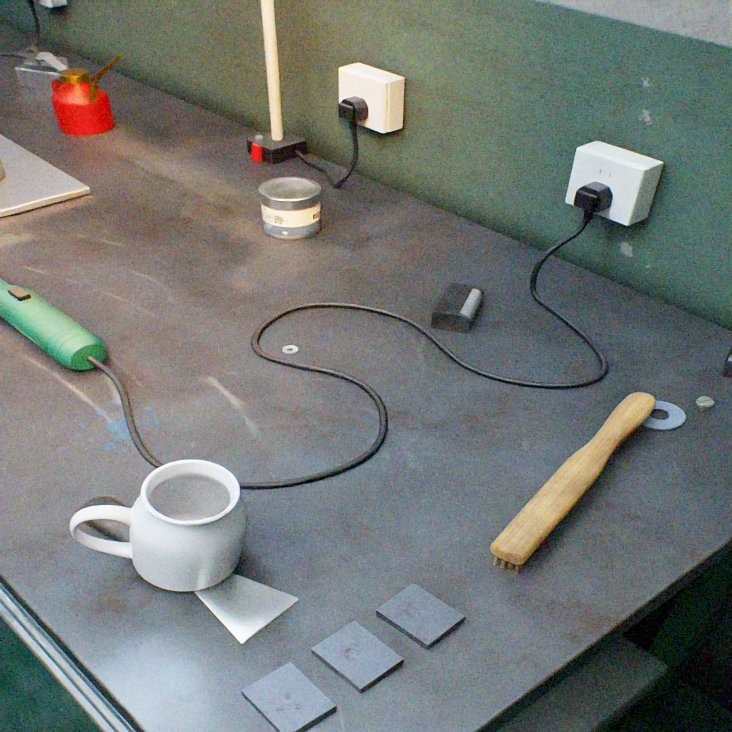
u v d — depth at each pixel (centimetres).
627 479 83.1
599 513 79.6
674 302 108.2
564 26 97.7
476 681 66.0
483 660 67.5
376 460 84.9
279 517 78.9
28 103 156.7
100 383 93.9
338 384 94.1
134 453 85.4
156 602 71.5
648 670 133.2
